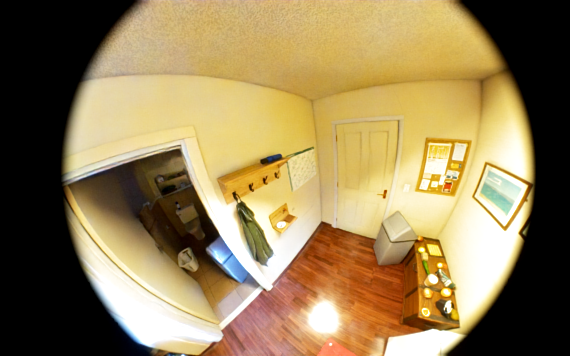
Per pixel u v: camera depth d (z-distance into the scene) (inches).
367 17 9.59
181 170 81.99
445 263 24.76
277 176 44.75
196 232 75.22
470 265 14.28
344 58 22.22
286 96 44.49
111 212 13.37
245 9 7.85
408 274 34.26
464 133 23.52
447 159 30.54
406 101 34.77
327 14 10.00
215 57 15.46
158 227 48.37
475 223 18.20
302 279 50.55
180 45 9.41
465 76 15.23
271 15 9.68
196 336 14.75
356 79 34.69
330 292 41.78
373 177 55.71
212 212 26.40
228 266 43.27
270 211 44.17
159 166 66.79
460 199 28.64
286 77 31.17
